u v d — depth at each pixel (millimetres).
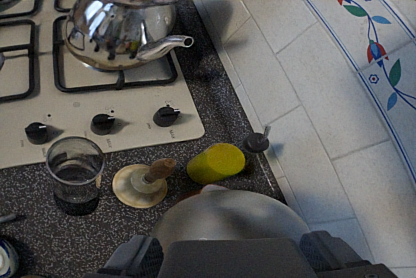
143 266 106
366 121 364
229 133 578
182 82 572
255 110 532
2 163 359
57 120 431
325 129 419
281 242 74
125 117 490
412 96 308
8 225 330
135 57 446
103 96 486
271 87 488
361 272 86
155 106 525
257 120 532
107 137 462
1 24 416
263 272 58
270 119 505
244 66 531
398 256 348
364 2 321
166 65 572
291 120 468
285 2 421
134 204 436
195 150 532
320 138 429
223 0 540
